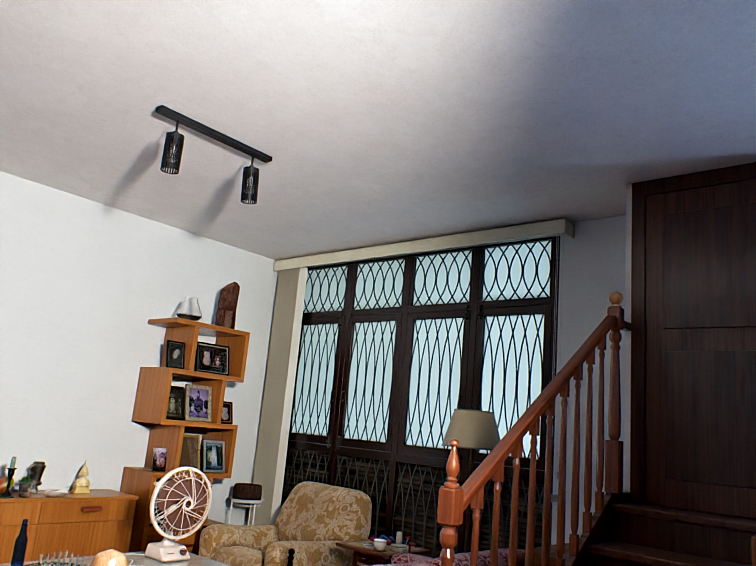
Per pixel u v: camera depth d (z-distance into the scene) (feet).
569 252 14.997
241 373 18.168
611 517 10.692
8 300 15.104
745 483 10.294
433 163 12.537
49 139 13.068
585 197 13.547
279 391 19.727
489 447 13.538
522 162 12.128
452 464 7.457
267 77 9.932
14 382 15.073
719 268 11.239
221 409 17.587
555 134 10.916
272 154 12.805
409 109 10.520
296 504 17.281
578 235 14.945
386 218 16.059
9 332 15.070
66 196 16.295
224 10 8.382
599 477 10.548
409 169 12.928
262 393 20.493
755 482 10.210
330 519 16.367
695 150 11.032
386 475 17.115
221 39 9.036
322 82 9.932
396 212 15.550
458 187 13.632
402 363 17.519
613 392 11.257
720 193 11.519
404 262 18.393
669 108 9.771
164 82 10.369
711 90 9.192
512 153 11.787
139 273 17.633
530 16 7.952
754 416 10.415
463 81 9.544
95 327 16.609
